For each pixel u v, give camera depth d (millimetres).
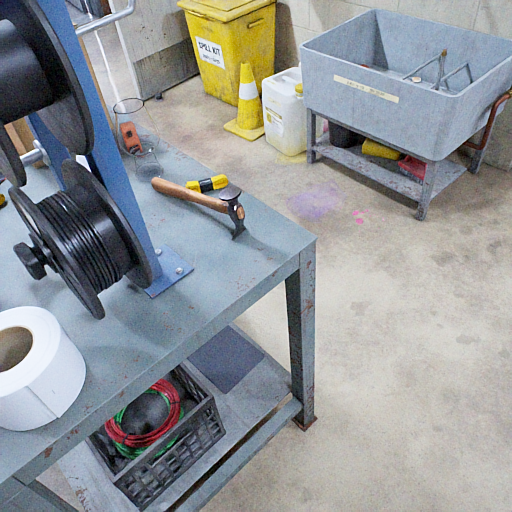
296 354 1193
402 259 1972
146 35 2964
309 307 1049
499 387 1540
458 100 1657
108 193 634
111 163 662
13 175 510
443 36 2111
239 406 1377
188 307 808
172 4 2990
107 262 668
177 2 2798
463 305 1780
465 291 1825
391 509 1318
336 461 1423
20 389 608
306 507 1342
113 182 681
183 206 1004
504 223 2065
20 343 708
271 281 869
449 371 1596
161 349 752
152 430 1342
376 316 1782
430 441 1439
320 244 2079
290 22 2854
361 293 1866
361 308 1814
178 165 1114
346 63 1906
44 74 511
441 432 1455
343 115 2095
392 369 1621
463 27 2086
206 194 1025
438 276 1890
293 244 892
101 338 779
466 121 1822
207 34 2775
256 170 2515
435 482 1357
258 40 2802
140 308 816
